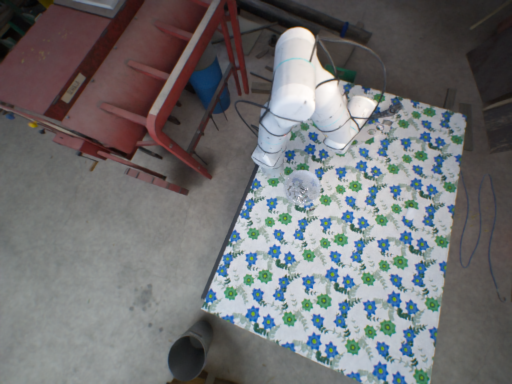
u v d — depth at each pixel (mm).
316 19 2273
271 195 1088
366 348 891
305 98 323
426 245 997
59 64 962
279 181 1108
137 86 1123
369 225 1031
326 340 904
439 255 983
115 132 1071
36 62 970
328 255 999
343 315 928
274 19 2283
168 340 1538
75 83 973
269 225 1046
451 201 1051
